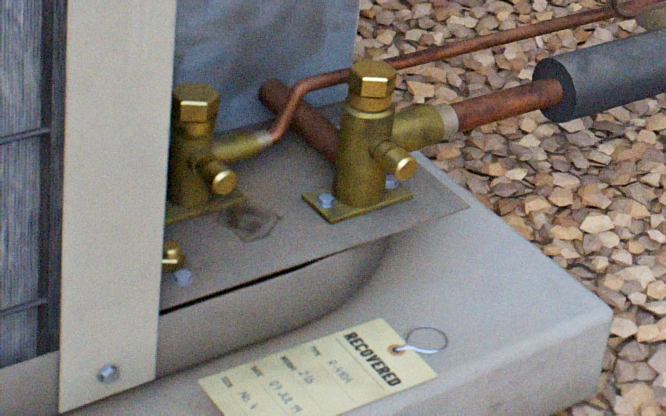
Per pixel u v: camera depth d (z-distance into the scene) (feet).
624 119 4.399
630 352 3.416
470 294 3.103
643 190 4.038
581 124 4.289
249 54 3.100
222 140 2.882
